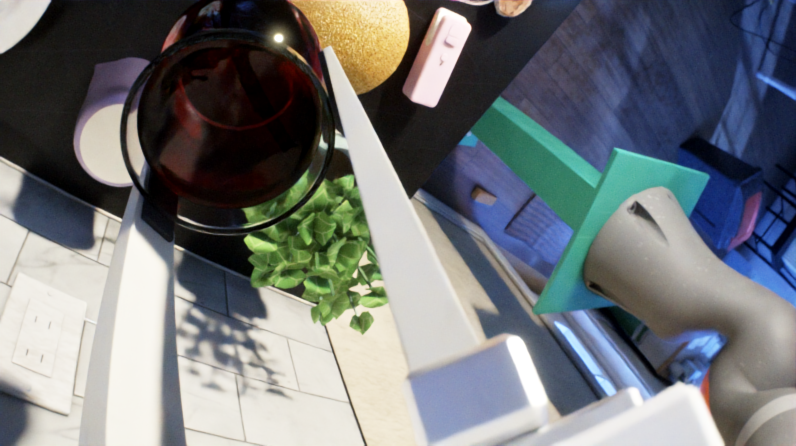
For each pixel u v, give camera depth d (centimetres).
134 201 11.5
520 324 128.0
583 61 165.4
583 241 75.0
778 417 33.9
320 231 33.1
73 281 34.6
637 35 166.3
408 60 47.2
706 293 59.3
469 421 5.2
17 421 21.4
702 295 59.7
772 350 47.6
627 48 168.5
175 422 9.3
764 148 252.4
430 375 5.6
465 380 5.5
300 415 43.3
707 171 197.0
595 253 75.4
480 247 172.9
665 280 65.1
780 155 268.3
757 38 191.9
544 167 97.8
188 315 43.2
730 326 55.4
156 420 8.7
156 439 8.4
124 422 7.7
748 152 245.9
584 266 78.4
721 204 194.1
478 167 177.4
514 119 110.0
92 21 33.7
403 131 51.8
